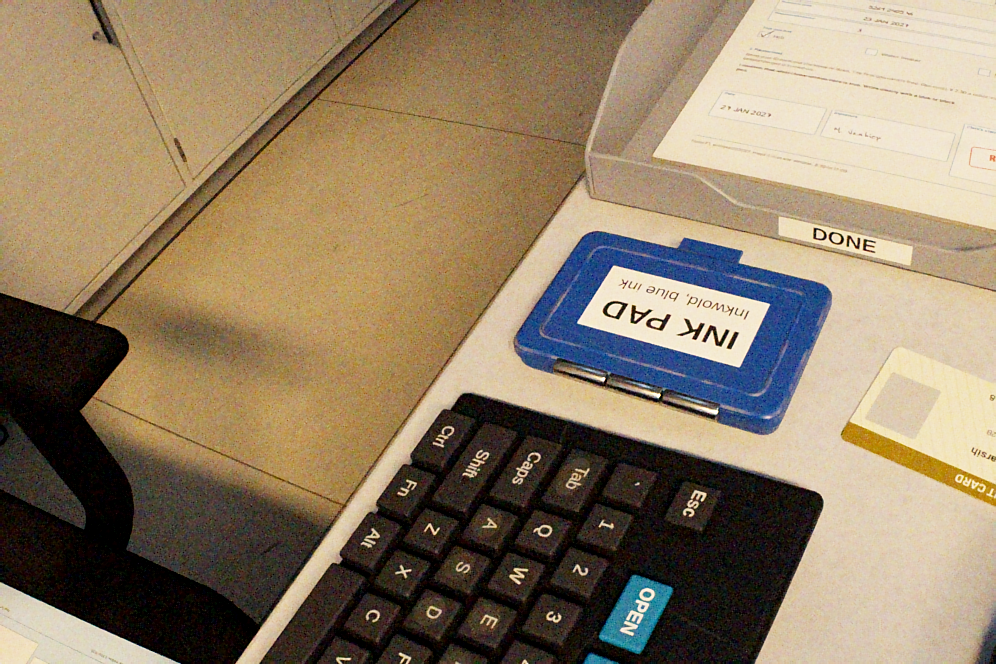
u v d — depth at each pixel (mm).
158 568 763
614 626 315
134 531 1383
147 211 1694
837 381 398
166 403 1544
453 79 2025
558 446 372
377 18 2173
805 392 397
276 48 1863
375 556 356
